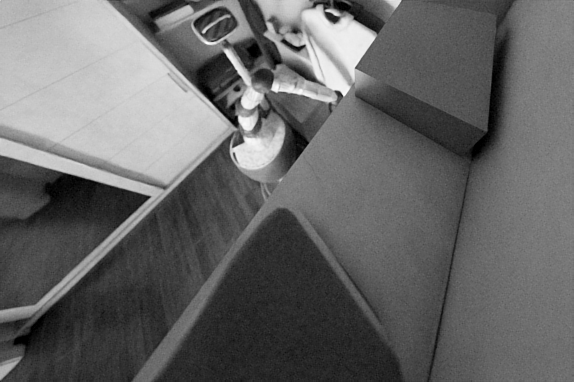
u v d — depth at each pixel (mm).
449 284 243
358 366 146
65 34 1014
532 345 117
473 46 400
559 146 161
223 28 783
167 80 1477
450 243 271
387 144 382
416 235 282
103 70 1176
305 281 180
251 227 318
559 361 101
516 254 158
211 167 1915
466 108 305
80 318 1298
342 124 427
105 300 1343
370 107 448
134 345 1181
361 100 466
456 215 292
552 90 200
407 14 522
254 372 144
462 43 411
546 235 139
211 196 1723
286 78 825
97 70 1155
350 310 171
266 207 335
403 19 508
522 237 159
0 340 1183
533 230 151
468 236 246
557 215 137
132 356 1152
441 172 334
